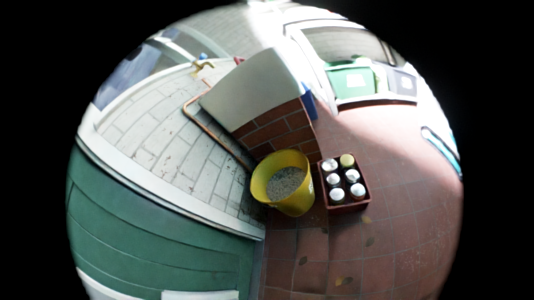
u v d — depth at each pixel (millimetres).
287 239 569
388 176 372
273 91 288
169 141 274
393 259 248
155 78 143
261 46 488
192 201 338
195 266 350
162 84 195
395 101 364
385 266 260
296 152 469
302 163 476
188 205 324
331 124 714
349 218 439
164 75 172
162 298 200
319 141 714
